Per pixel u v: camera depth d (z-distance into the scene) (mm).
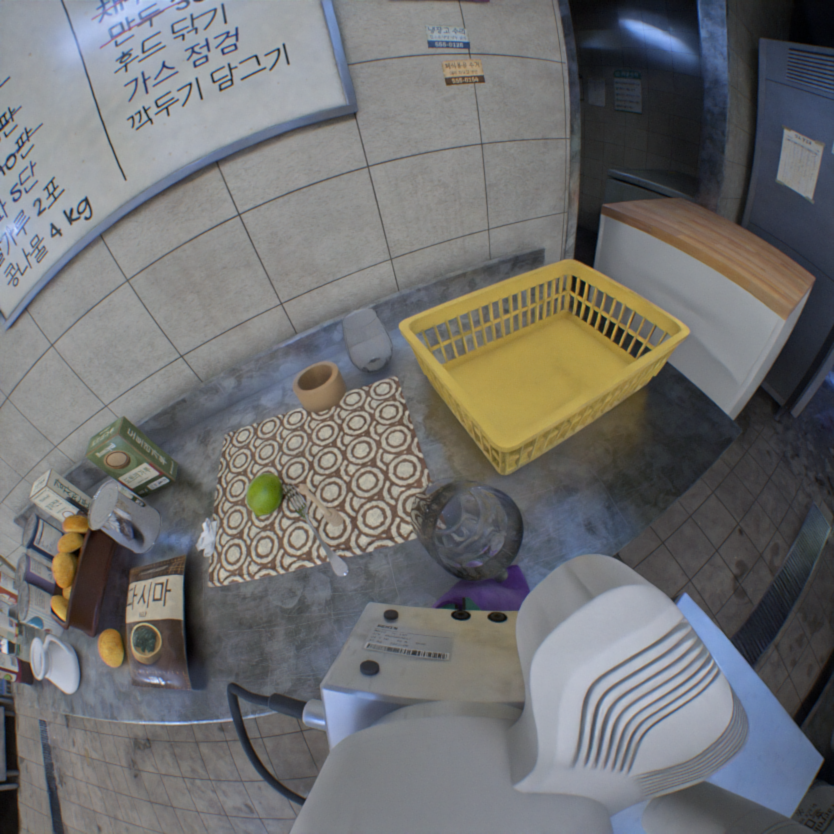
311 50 284
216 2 137
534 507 410
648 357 371
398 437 520
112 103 182
